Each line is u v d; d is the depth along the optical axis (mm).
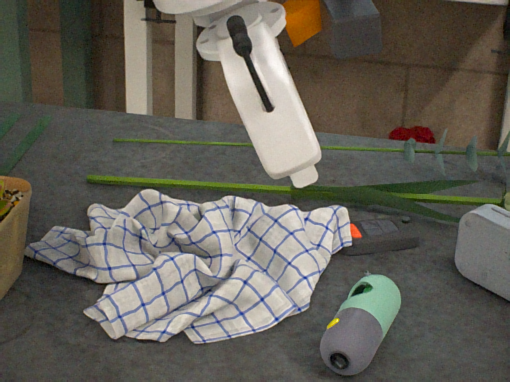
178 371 818
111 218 985
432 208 1053
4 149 1128
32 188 1057
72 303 890
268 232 945
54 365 818
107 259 901
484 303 913
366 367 831
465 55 2656
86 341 846
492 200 1020
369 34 683
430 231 1014
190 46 2676
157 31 2752
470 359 844
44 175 1082
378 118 2765
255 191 1048
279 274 923
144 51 2225
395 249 980
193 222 918
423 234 1009
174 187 1058
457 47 2650
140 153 1132
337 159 1137
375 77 2717
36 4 2771
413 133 2633
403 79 2708
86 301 893
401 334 870
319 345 853
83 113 1213
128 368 819
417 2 2615
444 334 872
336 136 1185
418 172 1118
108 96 2856
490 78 2672
